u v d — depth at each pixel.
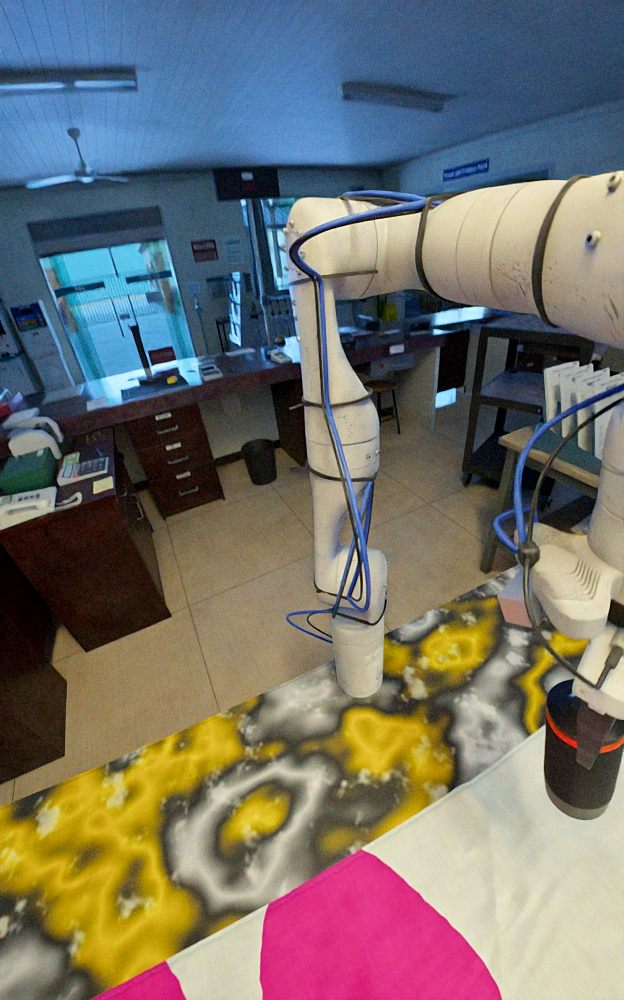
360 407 0.397
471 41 2.194
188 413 2.214
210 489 2.536
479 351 1.970
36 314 4.652
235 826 0.524
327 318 0.345
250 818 0.532
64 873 0.476
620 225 0.123
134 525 1.684
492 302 0.215
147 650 1.647
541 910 0.410
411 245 0.275
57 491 1.429
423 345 2.756
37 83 2.016
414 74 2.683
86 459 1.661
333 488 0.438
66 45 1.774
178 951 0.407
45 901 0.447
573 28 2.006
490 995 0.354
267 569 2.026
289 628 1.693
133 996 0.371
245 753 0.613
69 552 1.396
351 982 0.376
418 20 1.951
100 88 2.185
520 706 0.635
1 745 1.110
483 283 0.205
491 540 1.737
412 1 1.769
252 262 5.870
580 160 3.547
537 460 1.332
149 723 1.367
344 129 3.954
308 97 3.011
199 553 2.185
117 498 1.382
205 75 2.407
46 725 1.240
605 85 2.803
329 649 1.585
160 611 1.749
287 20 1.876
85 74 2.102
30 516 1.265
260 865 0.482
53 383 5.171
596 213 0.132
